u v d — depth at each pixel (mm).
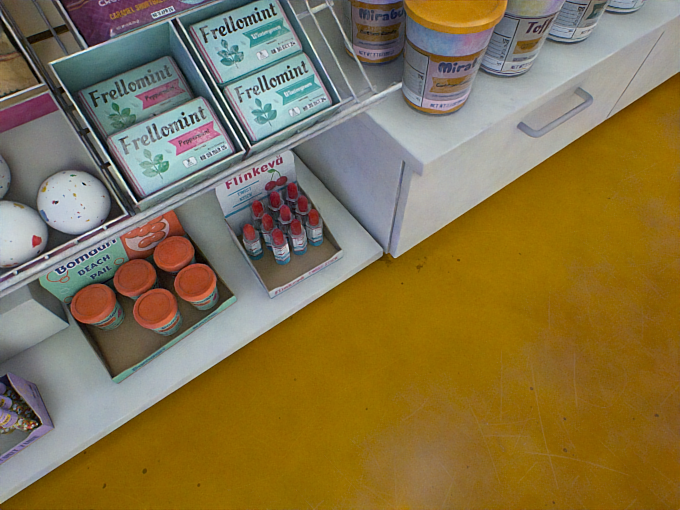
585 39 671
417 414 714
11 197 393
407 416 712
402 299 822
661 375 744
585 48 659
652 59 853
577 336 781
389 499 650
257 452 685
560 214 923
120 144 369
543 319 799
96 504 650
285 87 419
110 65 400
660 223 909
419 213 694
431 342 777
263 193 735
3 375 592
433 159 544
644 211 925
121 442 694
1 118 370
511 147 732
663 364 754
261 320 700
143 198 386
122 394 640
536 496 651
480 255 871
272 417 713
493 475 666
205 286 661
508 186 964
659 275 845
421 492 655
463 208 804
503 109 589
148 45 402
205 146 392
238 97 403
